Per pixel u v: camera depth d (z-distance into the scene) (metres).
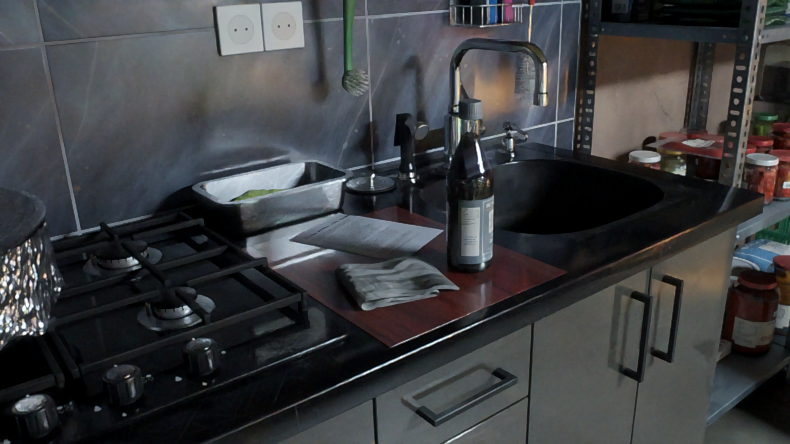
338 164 1.417
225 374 0.729
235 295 0.910
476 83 1.600
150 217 1.197
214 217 1.175
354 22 1.351
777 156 1.823
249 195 1.247
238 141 1.264
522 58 1.617
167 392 0.700
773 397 2.128
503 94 1.665
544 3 1.673
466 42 1.374
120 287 0.944
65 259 1.045
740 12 1.513
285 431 0.693
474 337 0.841
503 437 0.999
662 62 2.073
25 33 1.003
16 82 1.013
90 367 0.706
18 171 1.046
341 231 1.142
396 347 0.787
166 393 0.698
